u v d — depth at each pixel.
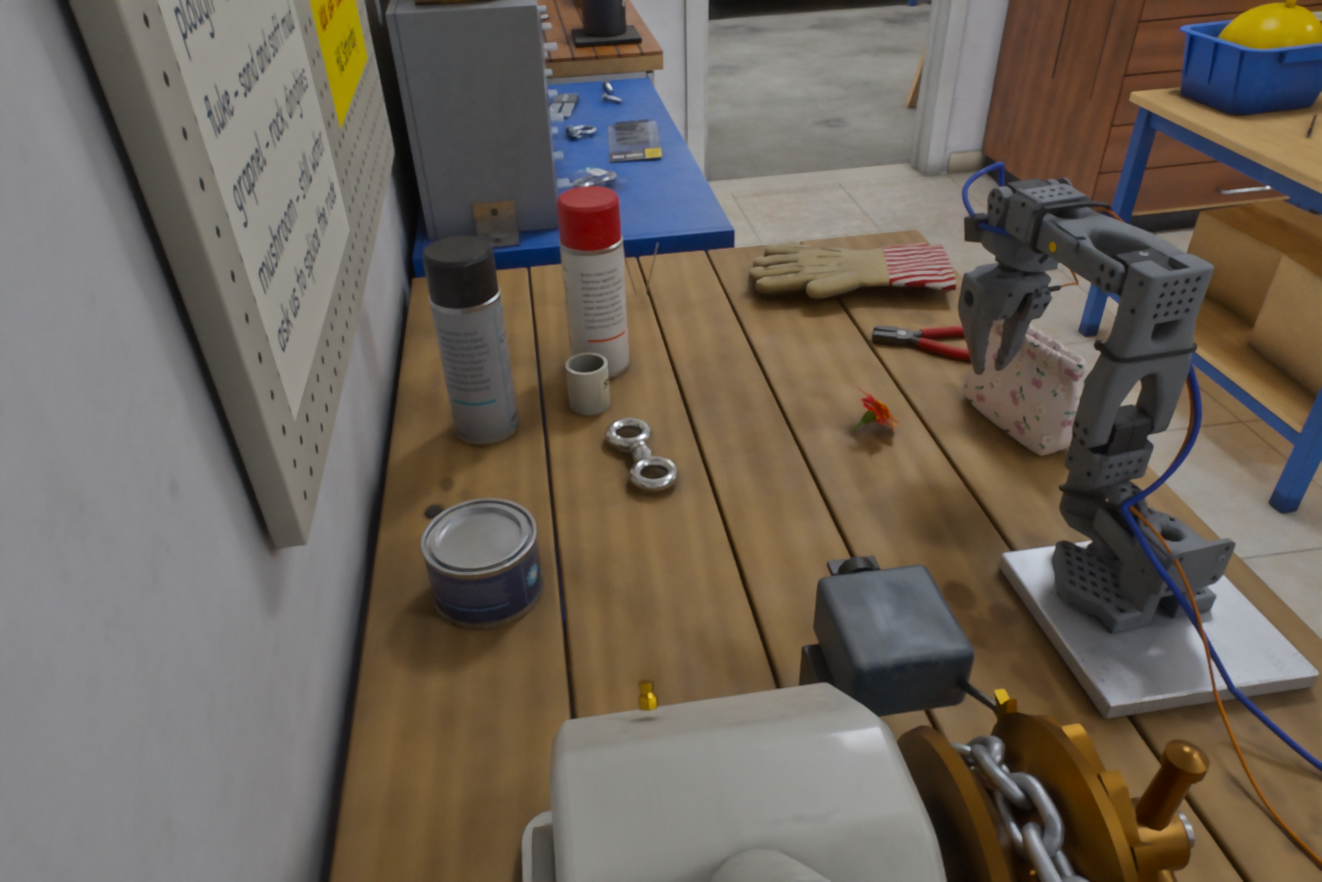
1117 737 0.641
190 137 0.455
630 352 1.085
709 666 0.701
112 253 0.413
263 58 0.605
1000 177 0.838
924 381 1.012
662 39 3.397
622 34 2.121
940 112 3.699
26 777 0.309
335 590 0.724
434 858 0.585
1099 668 0.667
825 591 0.589
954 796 0.420
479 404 0.914
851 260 1.186
